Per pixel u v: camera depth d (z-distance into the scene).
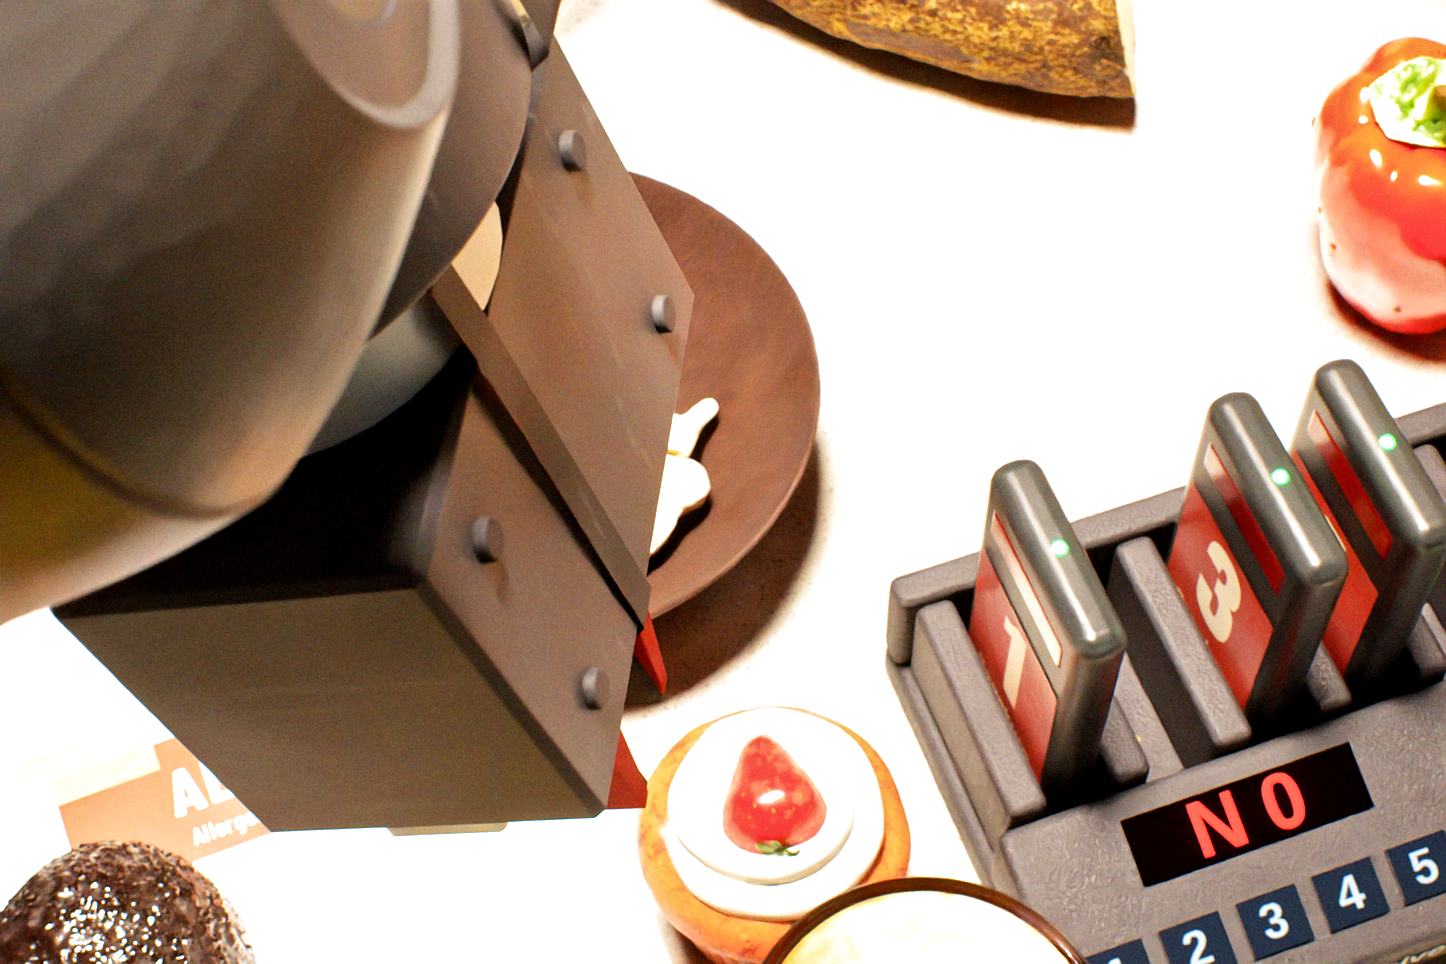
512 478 0.322
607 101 0.860
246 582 0.304
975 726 0.670
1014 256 0.819
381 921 0.694
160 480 0.163
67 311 0.149
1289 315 0.804
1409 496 0.618
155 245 0.152
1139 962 0.650
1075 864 0.657
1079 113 0.853
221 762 0.342
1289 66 0.863
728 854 0.635
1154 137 0.847
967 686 0.676
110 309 0.151
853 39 0.852
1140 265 0.816
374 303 0.183
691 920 0.642
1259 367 0.793
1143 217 0.827
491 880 0.701
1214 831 0.661
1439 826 0.669
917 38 0.835
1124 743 0.666
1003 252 0.820
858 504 0.768
